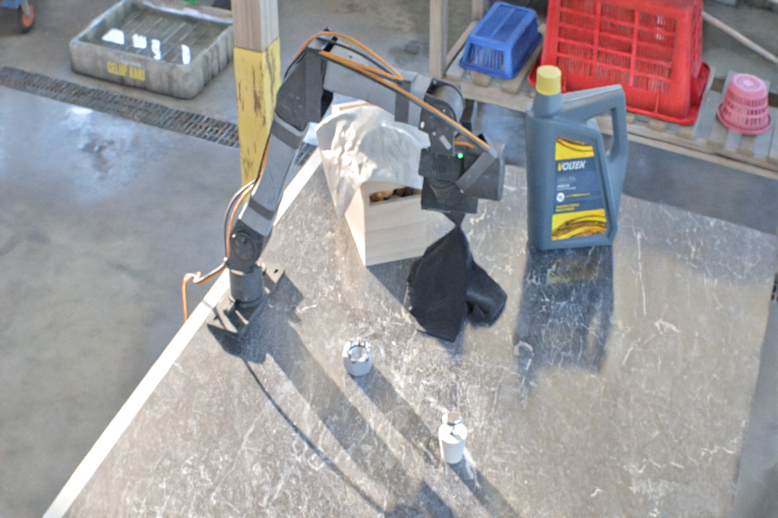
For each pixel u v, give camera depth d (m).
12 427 3.375
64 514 1.830
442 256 2.197
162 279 3.909
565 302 2.233
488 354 2.123
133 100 4.818
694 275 2.294
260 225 2.120
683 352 2.122
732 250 2.356
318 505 1.854
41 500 3.163
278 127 2.024
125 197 4.275
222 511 1.843
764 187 4.325
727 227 2.416
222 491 1.875
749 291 2.255
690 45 3.962
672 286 2.268
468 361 2.109
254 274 2.187
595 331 2.169
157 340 3.677
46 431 3.366
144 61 4.818
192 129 4.657
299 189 2.526
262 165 2.143
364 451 1.943
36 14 5.456
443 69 4.279
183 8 5.207
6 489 3.189
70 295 3.845
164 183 4.342
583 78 4.107
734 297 2.241
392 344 2.144
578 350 2.129
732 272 2.301
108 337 3.686
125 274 3.930
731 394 2.036
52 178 4.376
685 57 3.939
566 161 2.276
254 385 2.063
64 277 3.918
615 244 2.371
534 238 2.353
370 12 5.394
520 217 2.441
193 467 1.914
